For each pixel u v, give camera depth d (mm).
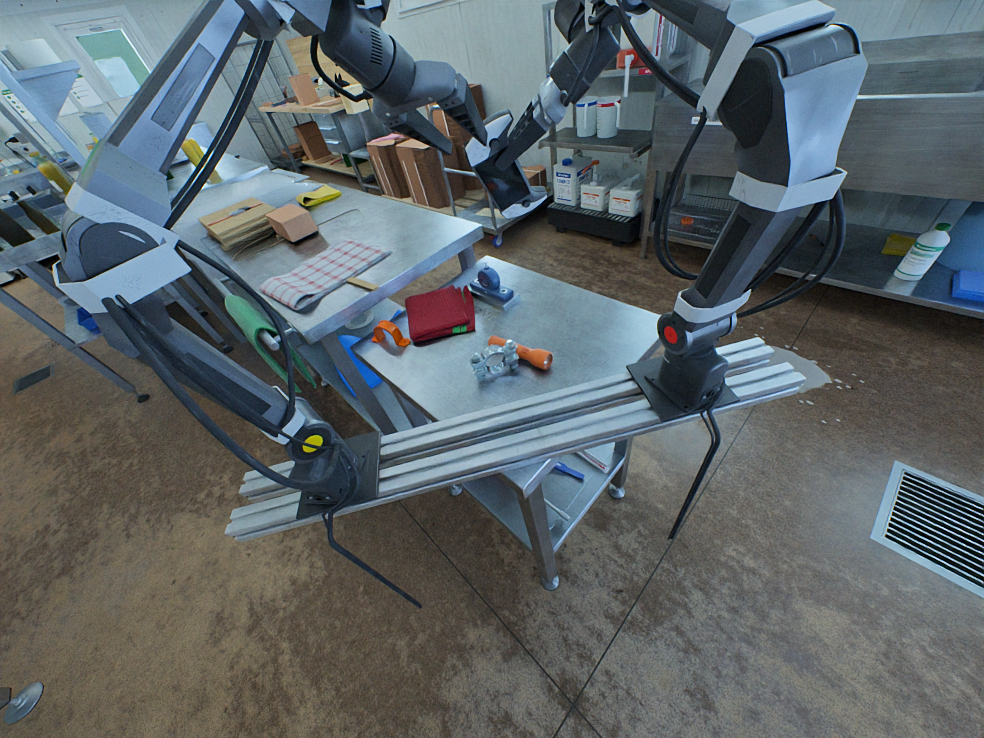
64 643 1321
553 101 500
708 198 2380
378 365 840
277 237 1304
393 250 1073
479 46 2883
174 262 313
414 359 833
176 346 350
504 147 585
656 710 947
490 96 3086
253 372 2265
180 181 2155
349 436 1769
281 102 4654
